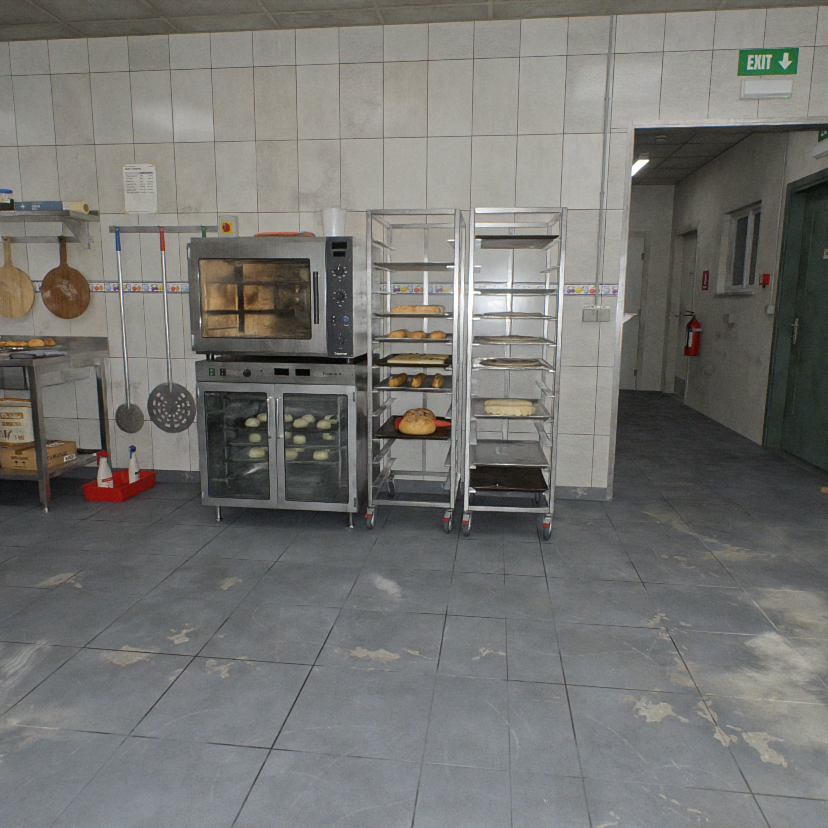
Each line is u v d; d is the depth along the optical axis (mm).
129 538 3273
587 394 3851
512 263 3782
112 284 4101
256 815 1520
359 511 3720
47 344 4030
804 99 3460
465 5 3404
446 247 3813
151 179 3958
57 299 4109
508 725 1851
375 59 3691
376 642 2294
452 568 2935
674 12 3466
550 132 3641
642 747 1763
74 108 3948
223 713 1894
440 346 3912
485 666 2148
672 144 6347
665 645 2289
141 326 4123
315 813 1527
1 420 4117
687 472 4634
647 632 2379
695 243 7894
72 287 4086
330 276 3143
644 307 8779
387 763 1694
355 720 1867
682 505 3878
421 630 2380
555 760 1710
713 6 3400
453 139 3710
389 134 3748
